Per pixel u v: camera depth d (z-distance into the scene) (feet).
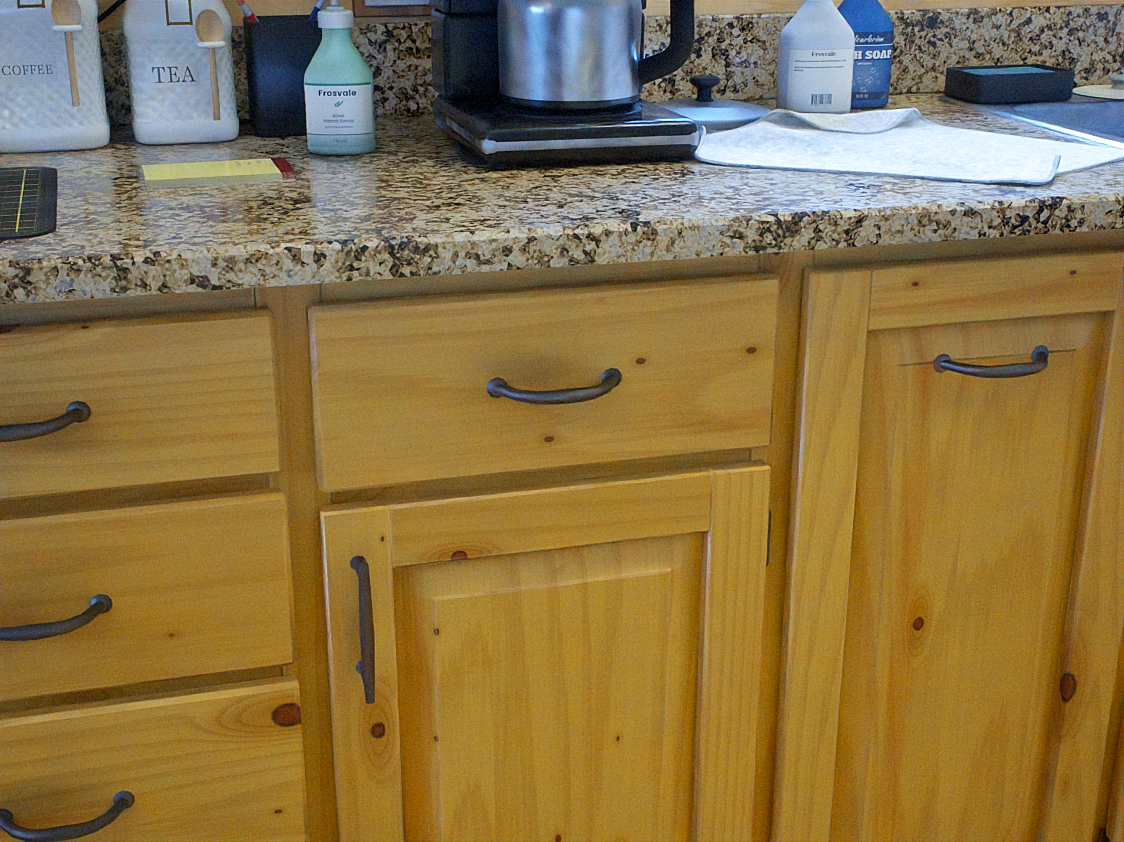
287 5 5.382
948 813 4.852
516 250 3.702
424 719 4.245
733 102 5.361
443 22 4.800
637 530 4.191
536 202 4.011
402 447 3.921
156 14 4.756
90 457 3.712
